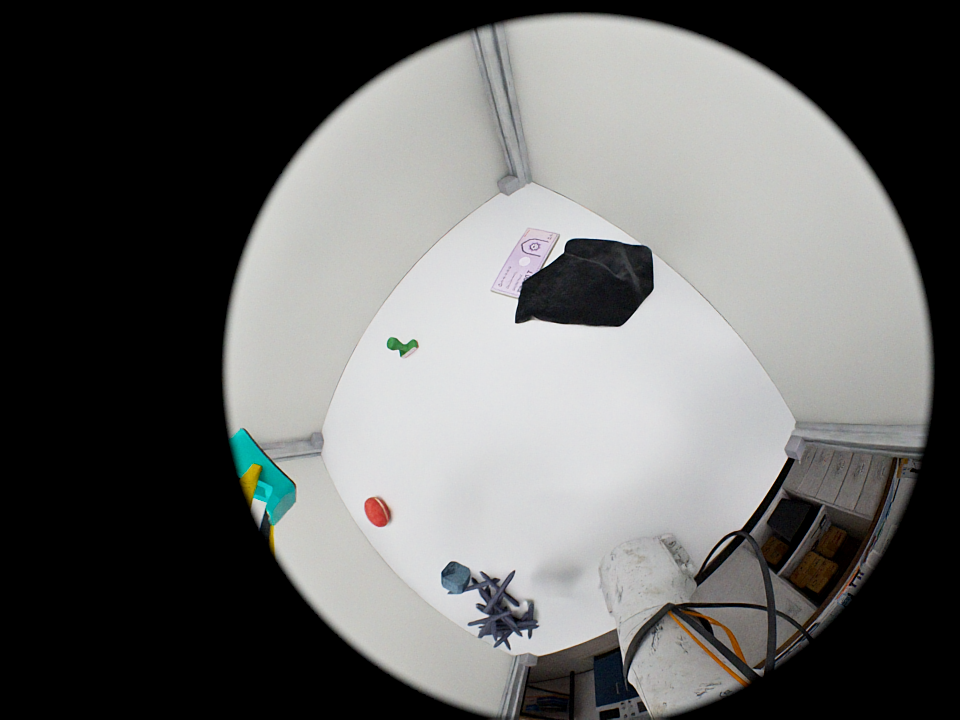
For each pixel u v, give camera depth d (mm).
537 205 361
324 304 191
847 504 291
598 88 101
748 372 315
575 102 135
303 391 203
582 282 312
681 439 301
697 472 293
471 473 292
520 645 219
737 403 308
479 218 358
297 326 145
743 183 123
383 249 250
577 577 265
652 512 285
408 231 272
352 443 291
